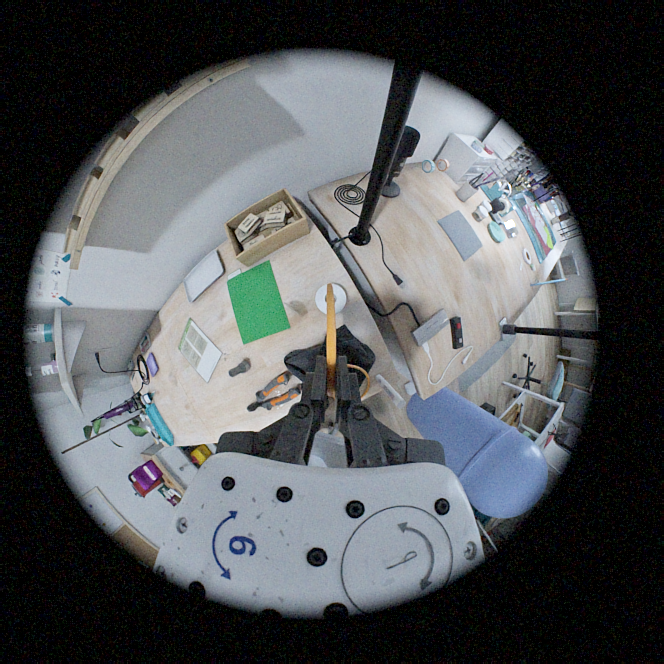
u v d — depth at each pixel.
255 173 0.201
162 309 0.402
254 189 0.242
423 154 0.208
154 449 0.535
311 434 0.068
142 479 0.298
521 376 0.767
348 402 0.065
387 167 0.105
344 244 0.345
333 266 0.313
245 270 0.342
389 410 1.060
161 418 0.460
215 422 0.400
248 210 0.275
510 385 0.721
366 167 0.268
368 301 0.463
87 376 0.252
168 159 0.079
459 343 0.275
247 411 0.374
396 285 0.306
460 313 0.283
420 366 0.311
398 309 0.310
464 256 0.262
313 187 0.307
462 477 0.297
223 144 0.109
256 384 0.361
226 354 0.367
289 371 0.345
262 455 0.052
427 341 0.304
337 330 0.322
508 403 0.819
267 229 0.320
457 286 0.278
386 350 0.311
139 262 0.207
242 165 0.169
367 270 0.313
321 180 0.288
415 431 1.037
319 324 0.327
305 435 0.052
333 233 0.395
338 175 0.284
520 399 0.543
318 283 0.321
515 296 0.231
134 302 0.286
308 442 0.066
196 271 0.362
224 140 0.103
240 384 0.368
